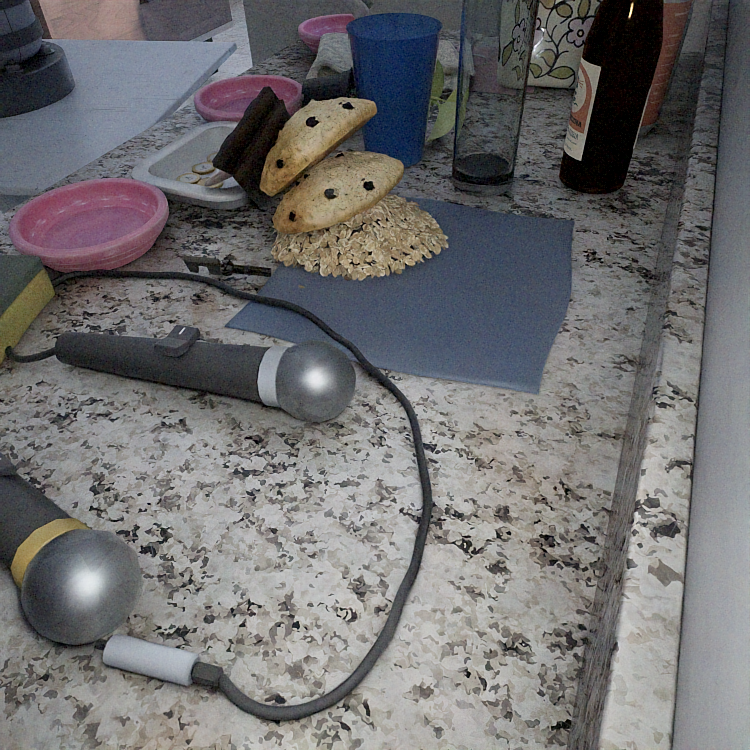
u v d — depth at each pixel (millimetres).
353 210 449
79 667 268
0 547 278
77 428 370
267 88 401
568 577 292
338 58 758
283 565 301
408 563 300
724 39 657
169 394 389
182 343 364
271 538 312
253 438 360
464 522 316
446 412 371
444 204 552
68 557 253
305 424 367
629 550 226
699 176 433
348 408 376
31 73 821
